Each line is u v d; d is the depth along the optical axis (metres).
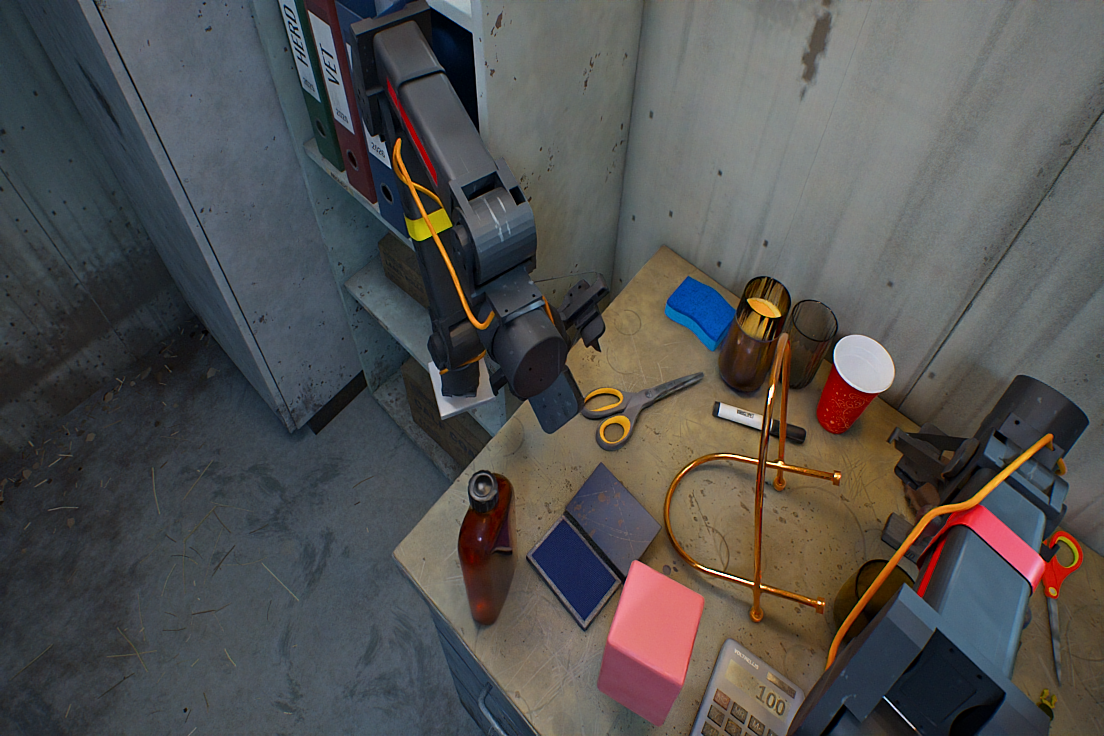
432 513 0.835
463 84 1.030
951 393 0.840
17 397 1.699
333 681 1.454
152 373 1.901
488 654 0.744
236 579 1.577
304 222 1.399
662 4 0.855
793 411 0.912
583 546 0.797
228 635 1.508
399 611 1.534
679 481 0.849
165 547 1.621
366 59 0.632
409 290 1.437
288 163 1.298
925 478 0.672
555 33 0.748
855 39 0.704
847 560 0.799
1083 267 0.657
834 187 0.810
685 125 0.930
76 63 1.170
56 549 1.621
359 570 1.587
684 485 0.854
